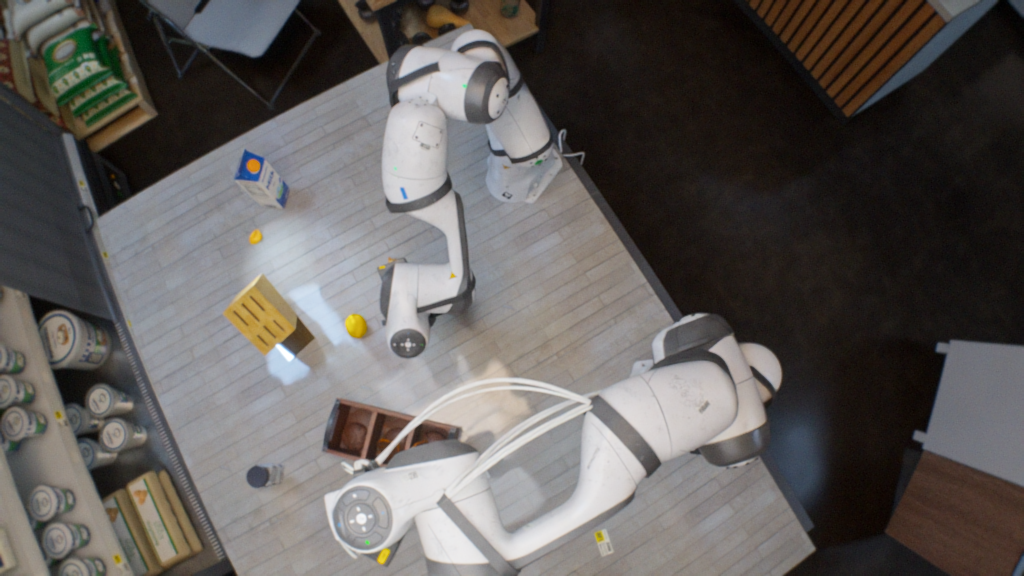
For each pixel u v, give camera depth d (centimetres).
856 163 255.6
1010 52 282.2
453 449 61.3
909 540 194.7
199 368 137.4
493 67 85.0
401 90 87.8
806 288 238.1
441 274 103.8
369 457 126.2
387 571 126.4
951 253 245.0
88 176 200.4
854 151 257.3
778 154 255.1
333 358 139.2
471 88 83.7
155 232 146.6
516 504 131.3
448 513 57.5
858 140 259.1
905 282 240.3
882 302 237.4
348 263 145.7
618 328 143.2
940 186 254.5
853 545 209.7
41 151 177.2
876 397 226.1
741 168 252.4
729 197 248.3
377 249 146.9
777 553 129.2
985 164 259.4
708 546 129.6
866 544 209.8
